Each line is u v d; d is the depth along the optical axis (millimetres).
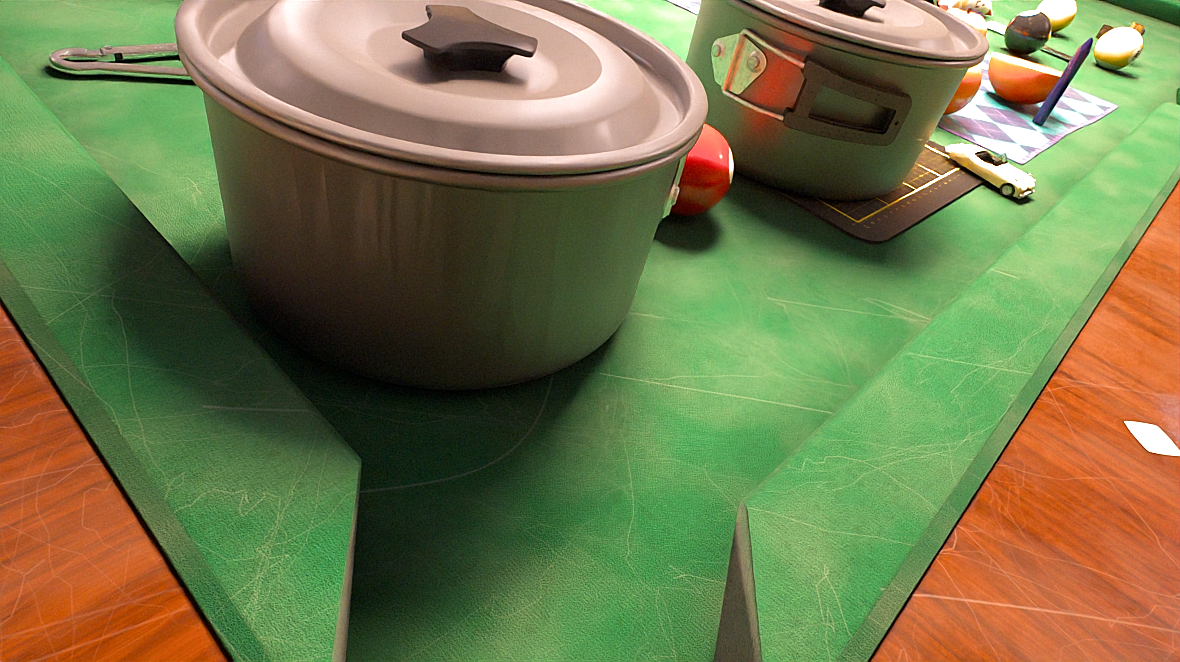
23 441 184
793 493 226
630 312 352
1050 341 331
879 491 234
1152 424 296
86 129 376
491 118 232
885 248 463
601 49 306
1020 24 970
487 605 220
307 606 167
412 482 249
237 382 214
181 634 156
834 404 330
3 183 262
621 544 247
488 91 264
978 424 272
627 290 302
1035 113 782
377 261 234
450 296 244
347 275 241
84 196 267
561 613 223
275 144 219
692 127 261
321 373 279
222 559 171
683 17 794
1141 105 917
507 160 211
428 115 225
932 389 284
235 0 280
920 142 483
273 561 173
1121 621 213
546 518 249
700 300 373
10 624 151
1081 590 219
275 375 219
